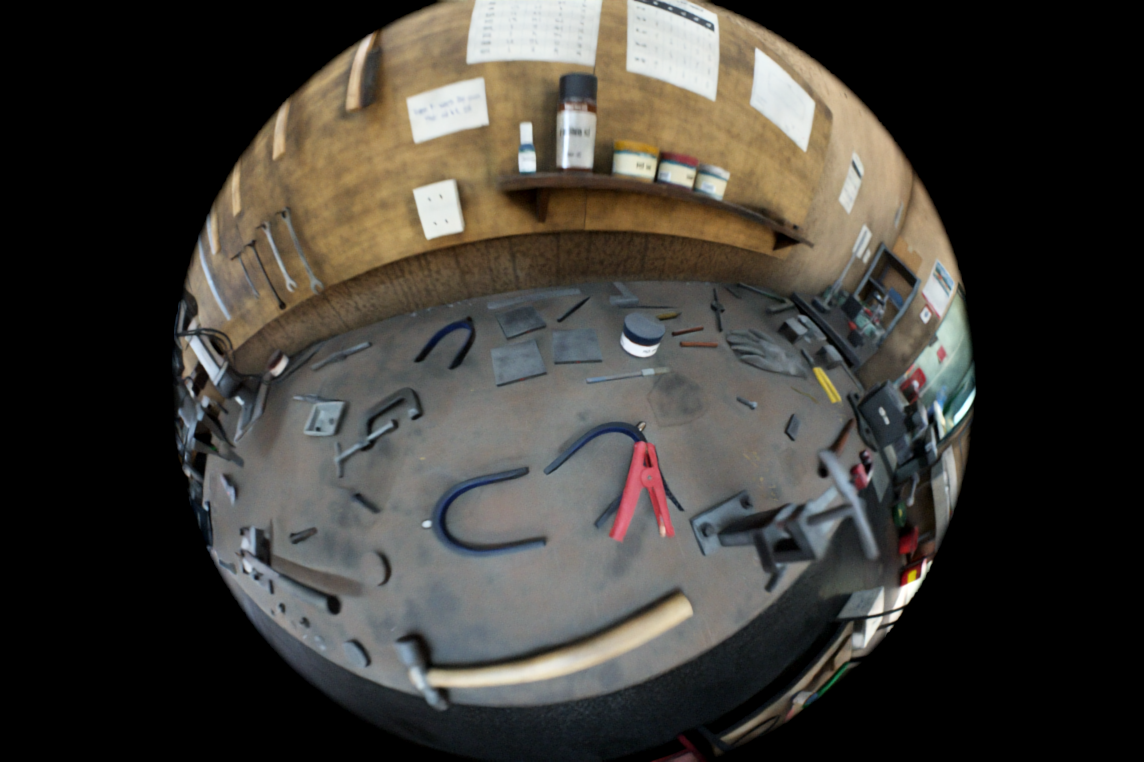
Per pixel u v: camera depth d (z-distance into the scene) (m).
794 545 0.101
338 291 0.345
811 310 0.553
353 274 0.315
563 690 0.095
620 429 0.280
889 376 0.880
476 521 0.212
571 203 0.359
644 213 0.399
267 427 0.222
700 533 0.198
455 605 0.150
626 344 0.366
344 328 0.421
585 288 0.515
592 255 0.495
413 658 0.082
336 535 0.161
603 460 0.264
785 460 0.255
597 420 0.299
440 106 0.152
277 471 0.180
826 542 0.078
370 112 0.100
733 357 0.391
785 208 0.386
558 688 0.097
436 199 0.262
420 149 0.201
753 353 0.372
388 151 0.177
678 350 0.392
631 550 0.199
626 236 0.470
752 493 0.230
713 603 0.151
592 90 0.155
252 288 0.154
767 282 0.681
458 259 0.416
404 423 0.279
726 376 0.358
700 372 0.361
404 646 0.088
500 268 0.464
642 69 0.143
